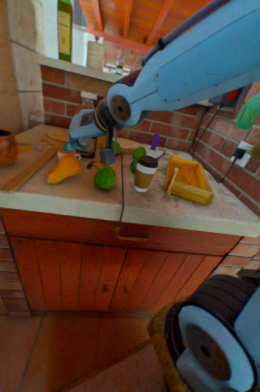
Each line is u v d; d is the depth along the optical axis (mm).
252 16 126
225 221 491
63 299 800
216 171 797
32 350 785
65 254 603
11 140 450
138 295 814
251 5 126
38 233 546
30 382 704
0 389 665
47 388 700
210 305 239
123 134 1009
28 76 941
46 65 763
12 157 467
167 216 468
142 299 843
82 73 782
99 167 595
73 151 575
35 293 754
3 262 607
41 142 704
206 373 242
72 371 755
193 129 1015
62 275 681
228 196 634
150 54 202
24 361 751
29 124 1048
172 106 222
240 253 649
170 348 307
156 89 206
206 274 733
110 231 546
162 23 3303
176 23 3198
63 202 422
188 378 263
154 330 331
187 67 171
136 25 3596
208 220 485
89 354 813
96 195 454
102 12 3396
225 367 213
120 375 659
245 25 130
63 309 863
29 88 988
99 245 591
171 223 484
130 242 582
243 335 200
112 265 657
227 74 157
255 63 142
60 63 757
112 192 483
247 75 156
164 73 188
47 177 479
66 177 480
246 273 736
